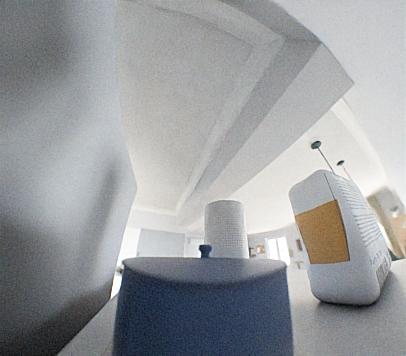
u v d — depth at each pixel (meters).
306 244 0.169
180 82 0.508
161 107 0.611
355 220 0.120
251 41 0.354
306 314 0.099
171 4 0.251
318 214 0.164
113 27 0.083
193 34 0.348
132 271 0.056
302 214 0.193
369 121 0.351
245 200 1.710
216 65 0.448
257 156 0.526
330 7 0.076
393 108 0.139
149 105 0.596
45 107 0.055
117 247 0.268
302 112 0.339
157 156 0.945
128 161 0.278
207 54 0.412
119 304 0.051
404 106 0.102
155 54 0.399
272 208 2.088
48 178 0.071
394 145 0.256
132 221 1.822
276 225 3.814
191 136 0.784
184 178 1.217
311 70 0.233
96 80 0.100
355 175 1.175
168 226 2.014
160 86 0.517
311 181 0.192
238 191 1.458
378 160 0.790
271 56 0.353
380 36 0.055
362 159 0.907
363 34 0.075
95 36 0.070
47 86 0.050
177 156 0.946
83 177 0.123
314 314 0.093
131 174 0.320
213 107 0.619
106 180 0.186
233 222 0.265
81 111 0.095
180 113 0.646
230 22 0.301
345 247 0.112
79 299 0.099
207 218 0.295
